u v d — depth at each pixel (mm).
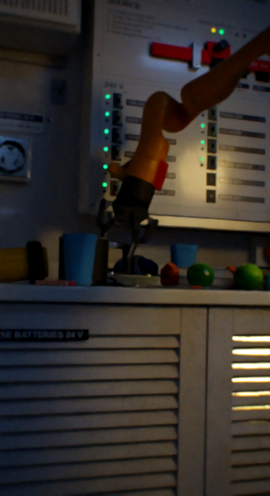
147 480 985
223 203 1500
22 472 923
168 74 1475
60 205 1508
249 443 1049
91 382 971
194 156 1483
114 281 1373
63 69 1534
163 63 1472
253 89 1550
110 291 966
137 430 988
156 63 1466
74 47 1547
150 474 993
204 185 1486
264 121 1555
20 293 919
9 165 1424
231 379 1040
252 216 1525
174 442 1009
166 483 993
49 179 1503
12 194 1470
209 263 1631
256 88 1553
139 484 978
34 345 937
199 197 1480
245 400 1050
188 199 1470
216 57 1506
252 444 1049
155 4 1476
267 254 1630
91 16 1474
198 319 1028
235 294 1038
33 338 933
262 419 1069
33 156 1494
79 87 1544
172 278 1210
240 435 1053
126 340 989
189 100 1219
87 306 966
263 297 1056
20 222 1472
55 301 937
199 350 1025
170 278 1213
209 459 1017
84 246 1108
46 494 928
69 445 955
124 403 981
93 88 1409
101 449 966
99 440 961
